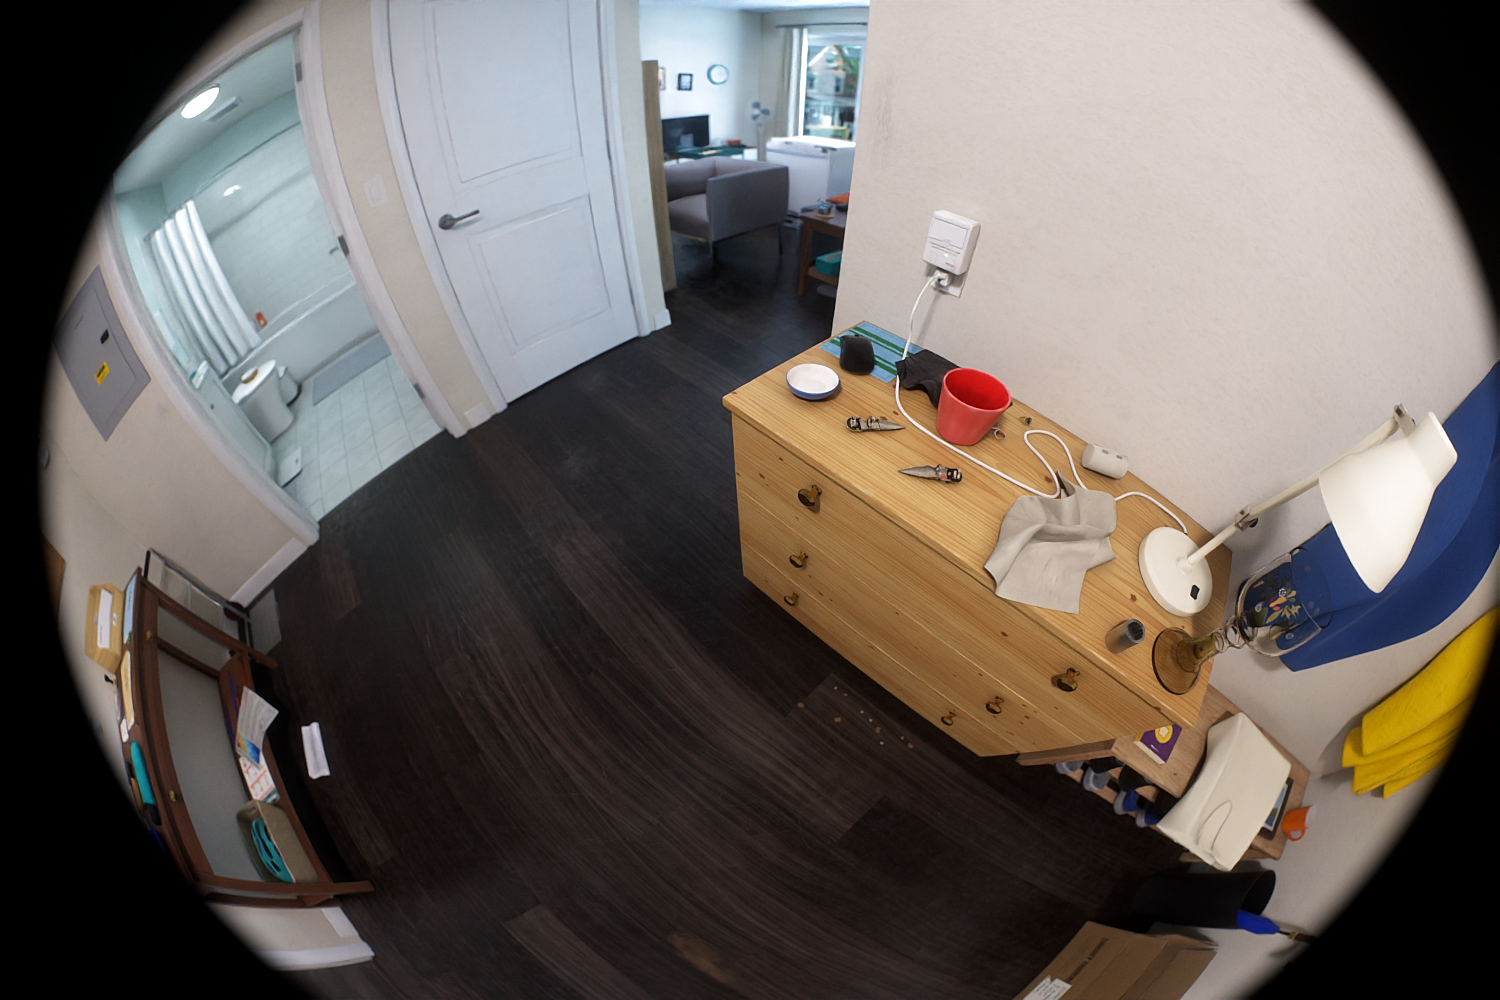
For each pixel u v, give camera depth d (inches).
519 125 41.49
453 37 23.65
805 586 39.41
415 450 64.87
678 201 97.77
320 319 76.41
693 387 76.21
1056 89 13.79
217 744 15.58
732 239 124.37
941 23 14.33
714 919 26.60
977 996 16.59
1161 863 24.00
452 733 36.83
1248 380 15.70
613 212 63.59
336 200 28.86
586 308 73.15
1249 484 18.22
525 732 38.72
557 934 22.41
